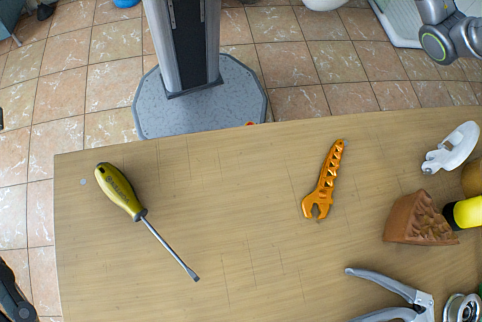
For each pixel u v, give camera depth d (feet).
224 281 1.162
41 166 3.939
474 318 1.080
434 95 5.073
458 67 5.476
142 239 1.182
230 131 1.371
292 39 5.089
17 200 3.739
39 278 3.449
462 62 5.566
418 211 1.109
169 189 1.259
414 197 1.159
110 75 4.516
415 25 5.547
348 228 1.278
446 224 1.098
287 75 4.812
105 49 4.677
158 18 2.262
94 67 4.543
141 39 4.799
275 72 4.808
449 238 1.079
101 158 1.272
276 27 5.149
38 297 3.363
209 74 3.394
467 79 5.408
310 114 4.613
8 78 4.357
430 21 1.399
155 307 1.103
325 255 1.231
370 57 5.163
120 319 1.072
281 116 4.549
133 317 1.081
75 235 1.156
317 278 1.198
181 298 1.125
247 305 1.140
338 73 4.942
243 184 1.297
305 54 5.002
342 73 4.952
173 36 2.545
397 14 5.574
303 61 4.945
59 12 4.922
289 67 4.871
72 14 4.913
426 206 1.113
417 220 1.088
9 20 3.865
